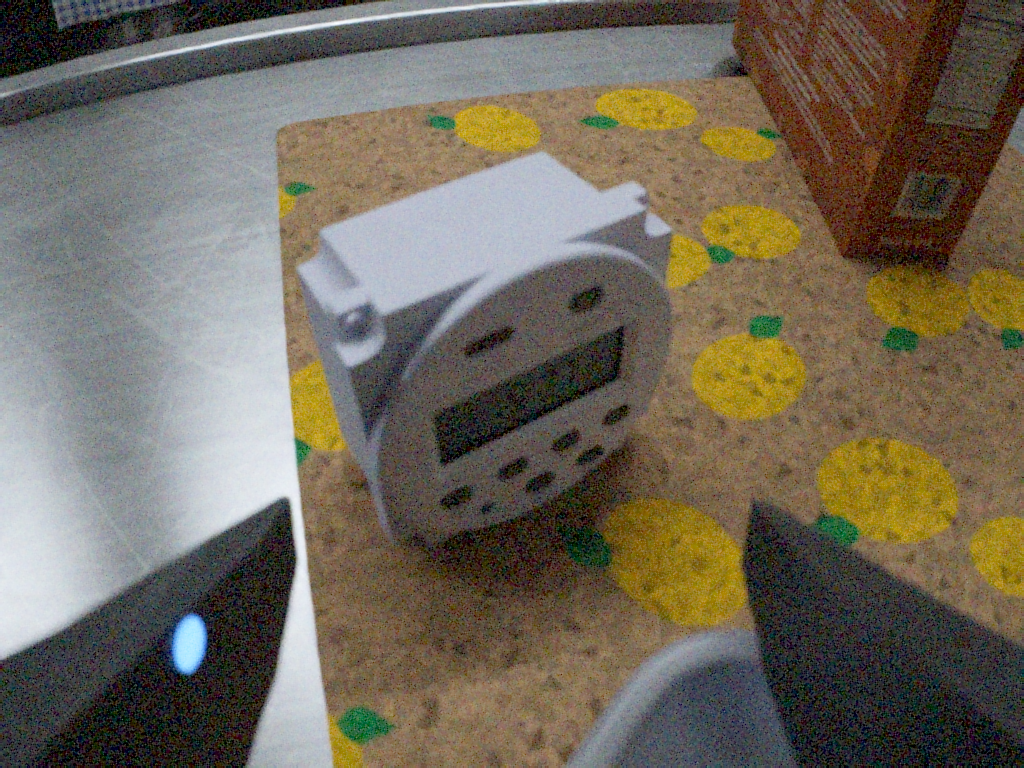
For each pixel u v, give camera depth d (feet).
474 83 0.881
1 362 0.595
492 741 0.408
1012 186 0.774
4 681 0.165
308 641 0.456
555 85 0.881
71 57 5.685
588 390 0.465
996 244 0.702
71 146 0.809
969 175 0.599
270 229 0.704
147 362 0.597
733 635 0.315
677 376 0.580
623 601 0.464
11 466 0.528
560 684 0.430
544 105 0.825
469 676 0.432
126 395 0.575
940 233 0.651
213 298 0.645
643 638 0.448
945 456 0.534
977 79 0.524
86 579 0.473
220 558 0.248
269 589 0.275
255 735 0.260
